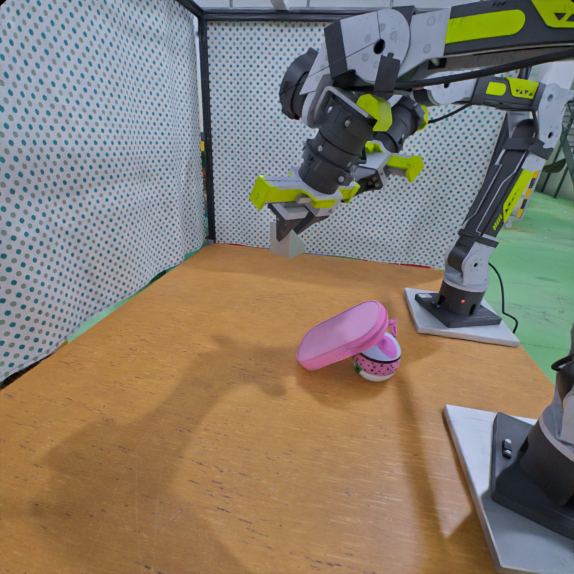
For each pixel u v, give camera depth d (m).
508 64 0.234
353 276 0.946
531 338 2.069
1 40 0.398
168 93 0.774
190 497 0.342
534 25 0.224
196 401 0.467
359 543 0.312
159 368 0.527
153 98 0.738
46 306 0.526
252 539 0.309
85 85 0.546
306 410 0.465
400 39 0.270
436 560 0.302
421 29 0.264
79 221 0.584
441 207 0.979
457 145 0.896
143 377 0.505
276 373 0.535
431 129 0.888
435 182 0.953
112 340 0.588
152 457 0.381
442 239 1.020
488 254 0.656
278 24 0.847
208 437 0.413
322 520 0.329
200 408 0.456
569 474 0.313
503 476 0.354
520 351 0.638
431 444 0.423
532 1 0.218
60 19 0.483
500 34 0.235
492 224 0.618
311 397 0.490
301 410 0.465
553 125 0.546
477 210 0.647
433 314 0.721
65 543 0.295
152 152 0.770
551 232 5.109
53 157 0.513
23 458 0.369
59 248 0.545
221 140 1.002
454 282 0.695
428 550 0.309
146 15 0.672
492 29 0.237
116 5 0.584
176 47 0.801
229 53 0.897
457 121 0.871
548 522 0.315
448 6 10.102
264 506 0.338
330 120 0.325
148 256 0.814
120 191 0.667
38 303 0.509
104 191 0.626
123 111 0.640
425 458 0.403
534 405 0.501
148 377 0.506
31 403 0.443
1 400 0.444
